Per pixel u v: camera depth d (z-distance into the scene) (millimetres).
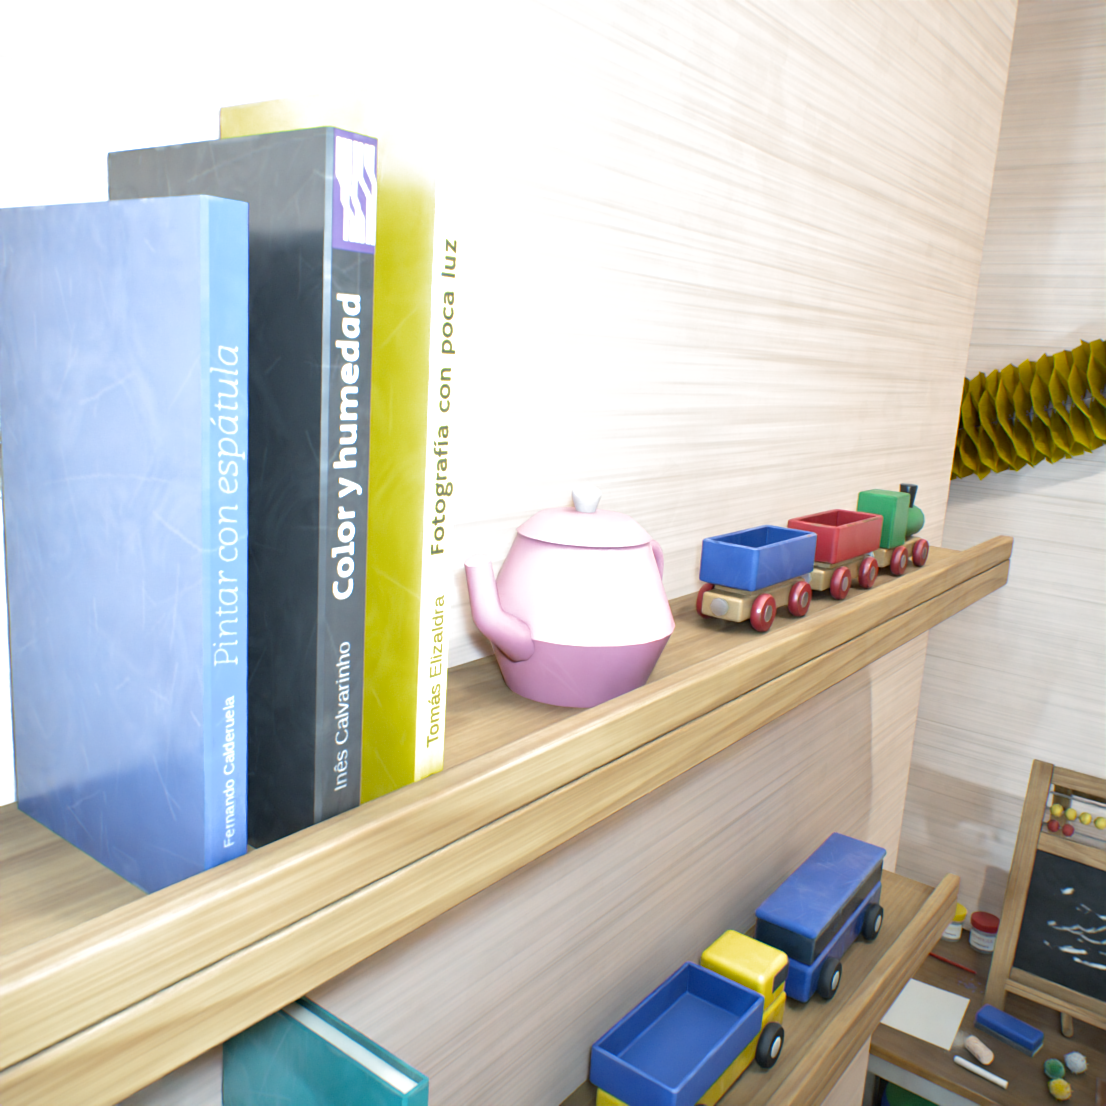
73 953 202
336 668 260
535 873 544
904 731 1072
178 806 243
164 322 222
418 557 282
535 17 430
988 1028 1549
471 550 456
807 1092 614
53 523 263
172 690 238
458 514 445
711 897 738
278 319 249
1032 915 1585
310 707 260
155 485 232
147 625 241
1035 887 1586
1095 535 1644
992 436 1634
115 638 251
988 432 1633
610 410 526
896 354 856
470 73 405
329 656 258
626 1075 553
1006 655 1751
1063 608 1686
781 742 797
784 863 849
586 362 502
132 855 259
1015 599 1731
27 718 286
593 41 464
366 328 249
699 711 406
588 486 420
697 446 607
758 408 664
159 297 222
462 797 292
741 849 769
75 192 289
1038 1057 1502
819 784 885
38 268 252
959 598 704
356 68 361
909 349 880
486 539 463
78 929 210
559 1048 597
